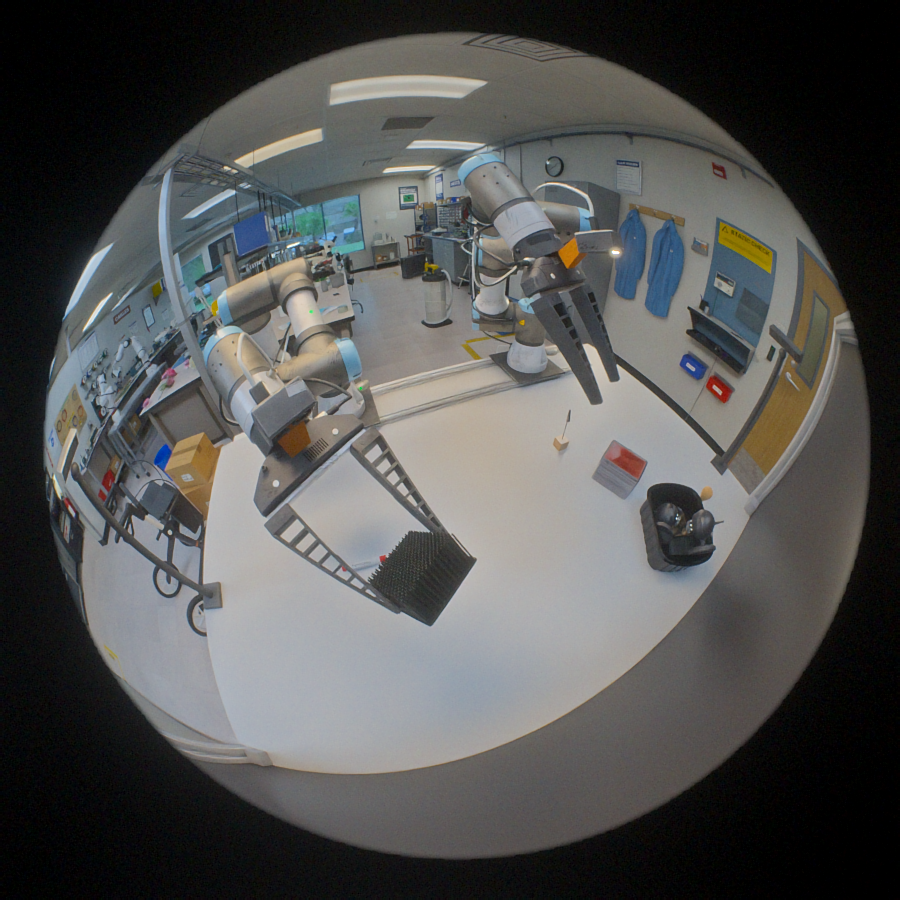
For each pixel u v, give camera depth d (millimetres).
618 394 783
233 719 173
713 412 1585
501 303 658
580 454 618
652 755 53
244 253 1341
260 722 197
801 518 135
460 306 3613
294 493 213
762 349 948
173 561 1079
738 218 545
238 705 206
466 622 385
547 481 570
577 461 604
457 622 385
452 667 332
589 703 252
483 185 219
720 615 203
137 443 1666
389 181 4636
